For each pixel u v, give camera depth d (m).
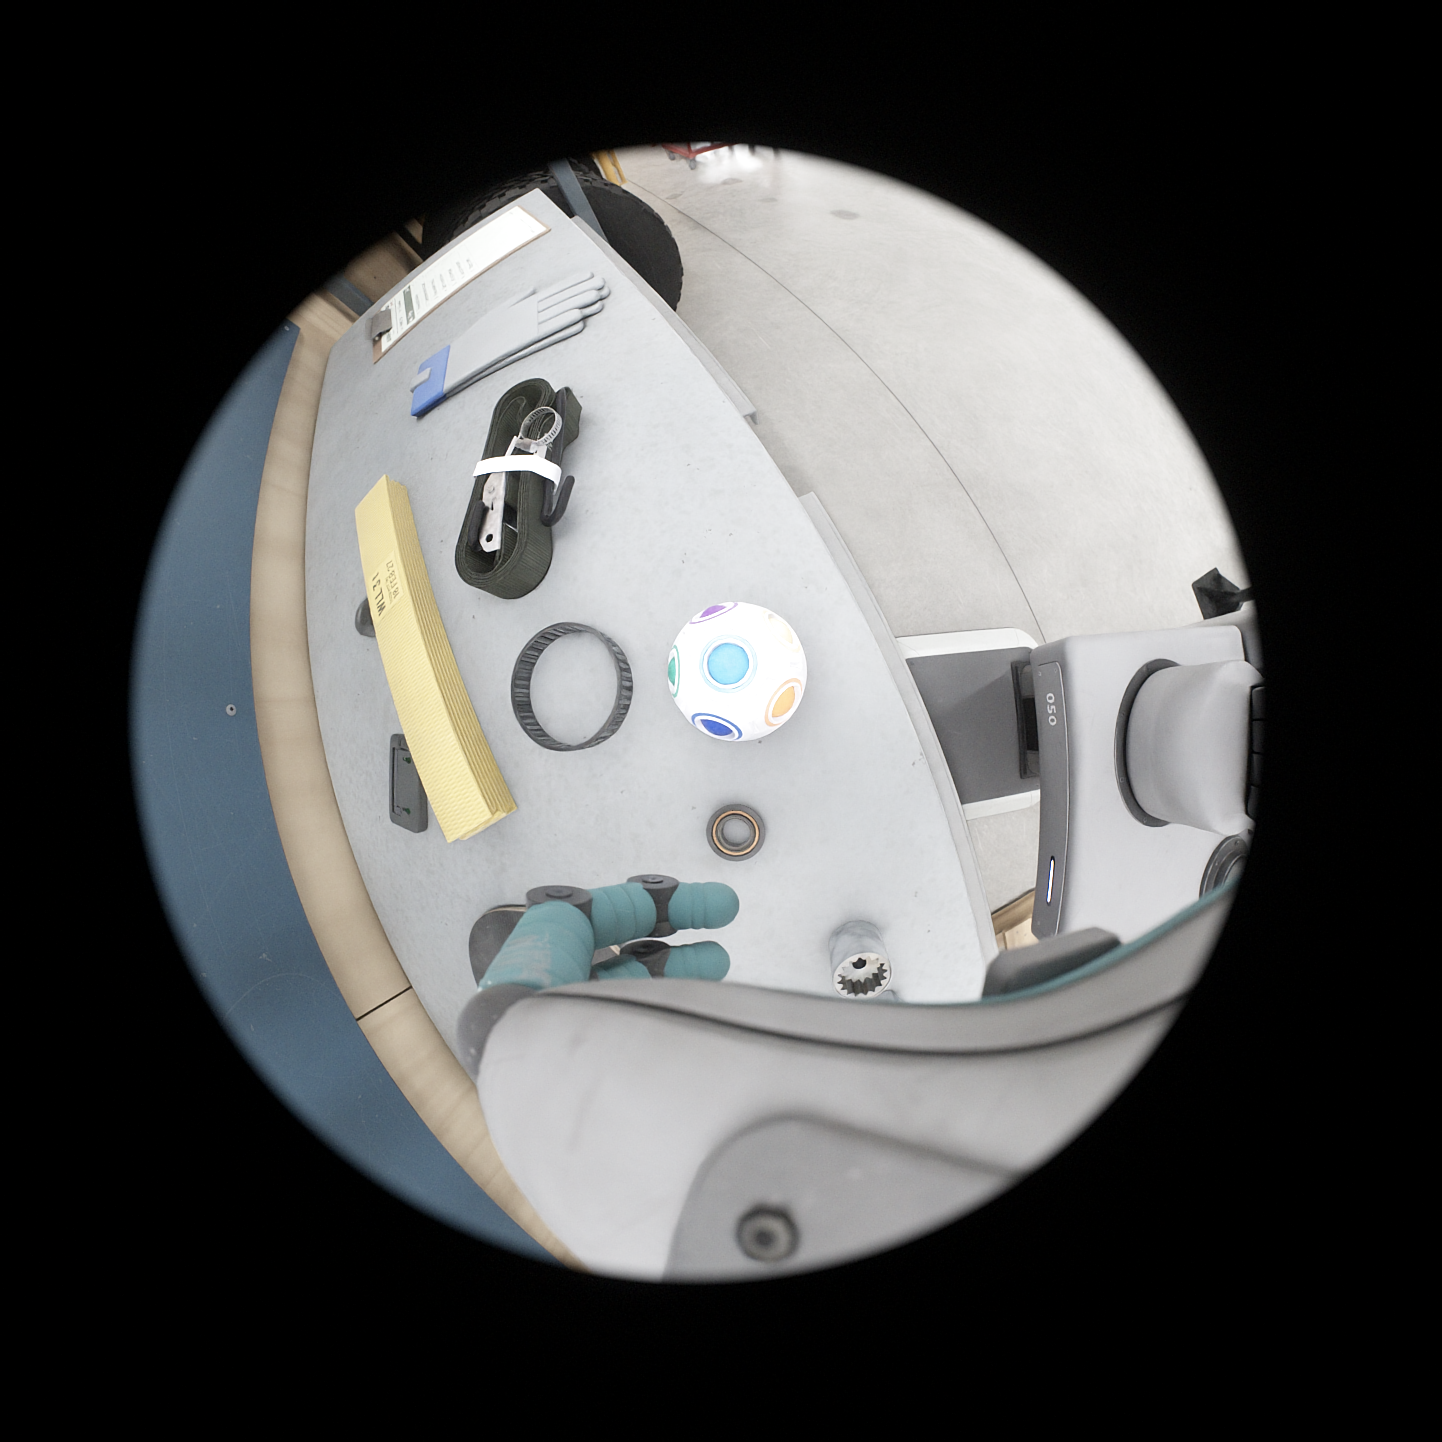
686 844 0.261
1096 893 0.237
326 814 0.335
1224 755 0.136
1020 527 0.979
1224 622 0.219
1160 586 0.842
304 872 0.281
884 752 0.237
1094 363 0.845
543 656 0.284
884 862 0.235
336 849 0.330
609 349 0.282
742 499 0.256
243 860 0.214
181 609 0.200
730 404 0.259
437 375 0.309
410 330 0.358
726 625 0.193
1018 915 0.882
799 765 0.248
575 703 0.278
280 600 0.340
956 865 0.225
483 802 0.256
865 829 0.238
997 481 0.991
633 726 0.269
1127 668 0.236
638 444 0.273
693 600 0.262
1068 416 0.905
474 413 0.311
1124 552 0.880
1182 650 0.217
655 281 0.848
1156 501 0.825
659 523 0.268
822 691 0.245
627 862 0.269
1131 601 0.880
